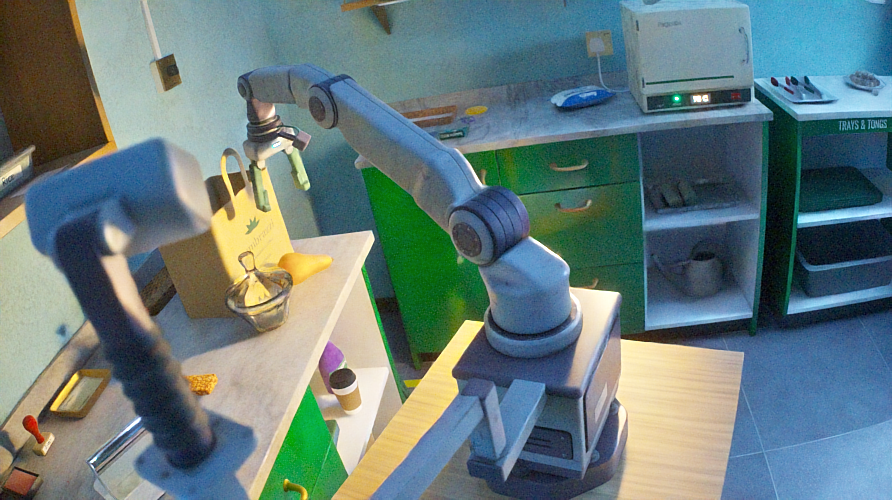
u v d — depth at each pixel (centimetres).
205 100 168.6
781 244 190.4
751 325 199.6
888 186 181.4
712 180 204.1
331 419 139.8
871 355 173.9
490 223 68.2
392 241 198.9
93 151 87.3
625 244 188.5
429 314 211.5
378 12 193.0
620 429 79.4
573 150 175.7
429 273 203.1
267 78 91.1
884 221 205.7
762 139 166.8
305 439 96.1
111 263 24.7
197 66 164.7
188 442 28.4
